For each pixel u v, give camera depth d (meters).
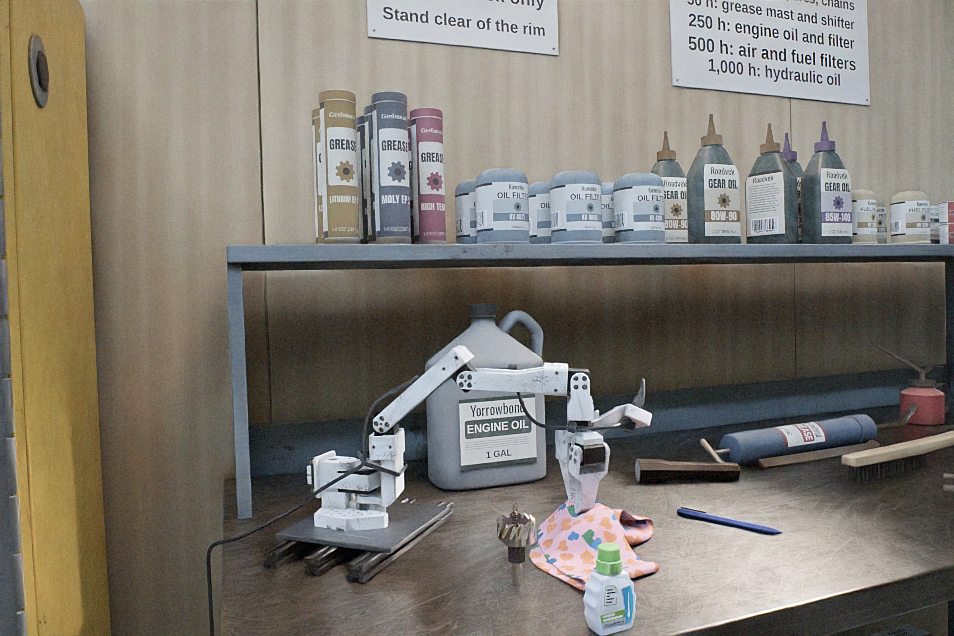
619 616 0.610
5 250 0.680
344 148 1.030
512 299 1.400
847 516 0.894
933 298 1.813
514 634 0.612
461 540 0.857
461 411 1.064
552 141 1.425
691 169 1.285
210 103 1.202
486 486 1.082
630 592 0.614
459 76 1.355
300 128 1.254
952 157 1.832
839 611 0.668
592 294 1.462
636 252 1.162
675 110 1.526
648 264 1.431
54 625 0.787
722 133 1.570
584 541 0.782
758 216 1.368
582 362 1.456
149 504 1.177
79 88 1.053
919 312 1.795
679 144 1.531
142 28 1.162
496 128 1.383
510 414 1.091
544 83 1.417
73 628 0.876
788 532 0.844
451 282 1.356
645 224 1.203
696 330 1.553
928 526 0.844
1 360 0.678
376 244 1.014
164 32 1.174
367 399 1.303
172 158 1.182
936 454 1.200
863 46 1.711
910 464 1.099
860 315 1.723
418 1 1.321
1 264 0.676
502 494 1.052
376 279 1.305
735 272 1.588
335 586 0.728
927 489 0.997
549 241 1.266
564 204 1.171
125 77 1.155
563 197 1.171
